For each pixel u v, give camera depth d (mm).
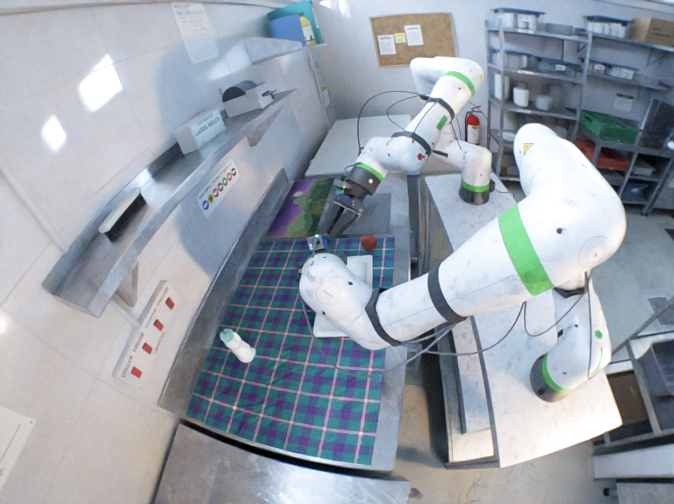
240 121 803
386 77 2268
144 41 507
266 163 1367
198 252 903
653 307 1115
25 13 188
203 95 838
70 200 411
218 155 621
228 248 1080
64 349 380
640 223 1658
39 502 210
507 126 2285
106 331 511
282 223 1296
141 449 525
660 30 757
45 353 330
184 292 827
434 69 745
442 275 377
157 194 516
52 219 368
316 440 602
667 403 474
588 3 1016
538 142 302
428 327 428
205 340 888
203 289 925
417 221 1686
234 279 1088
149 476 515
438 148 1082
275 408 686
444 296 371
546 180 251
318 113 2165
